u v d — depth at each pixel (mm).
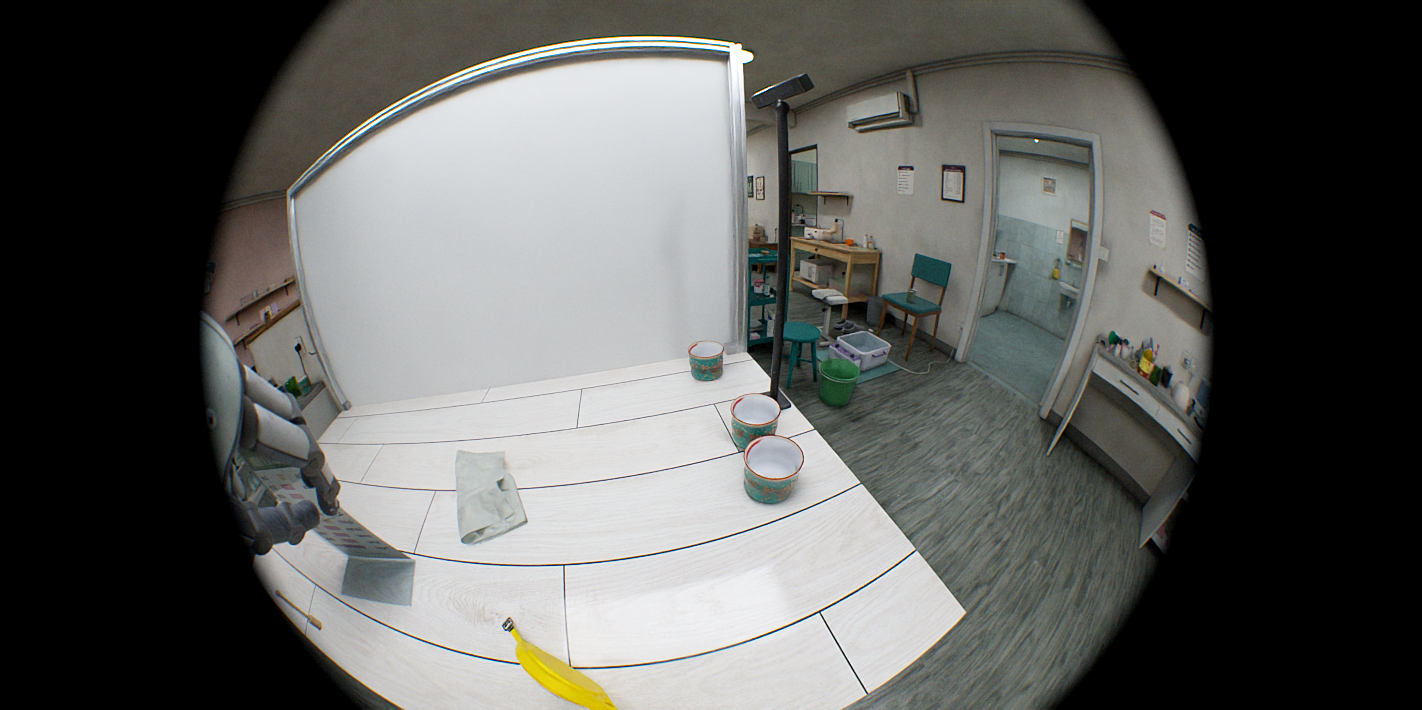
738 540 337
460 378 637
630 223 632
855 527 329
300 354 397
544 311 651
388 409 532
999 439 1149
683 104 542
